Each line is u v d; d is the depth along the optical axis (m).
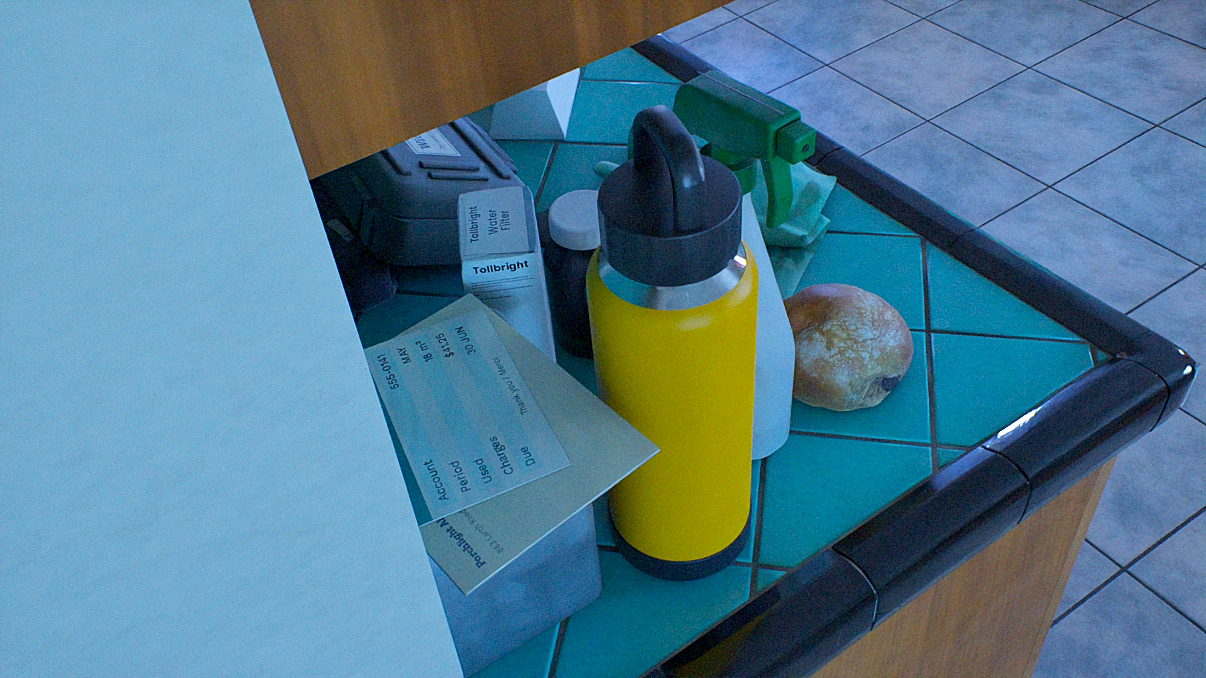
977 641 0.893
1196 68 2.652
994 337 0.797
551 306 0.793
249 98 0.177
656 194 0.511
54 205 0.169
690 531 0.626
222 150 0.179
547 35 0.304
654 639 0.638
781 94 2.722
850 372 0.727
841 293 0.749
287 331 0.207
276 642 0.256
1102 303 0.805
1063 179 2.393
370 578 0.263
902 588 0.666
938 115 2.606
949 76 2.719
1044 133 2.516
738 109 0.564
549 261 0.761
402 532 0.261
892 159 2.491
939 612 0.798
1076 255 2.210
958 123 2.572
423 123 0.296
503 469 0.529
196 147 0.176
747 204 0.623
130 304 0.185
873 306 0.743
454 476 0.529
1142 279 2.147
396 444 0.546
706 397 0.550
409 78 0.286
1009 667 0.995
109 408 0.194
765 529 0.688
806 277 0.857
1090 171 2.402
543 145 1.017
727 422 0.573
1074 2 2.921
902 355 0.744
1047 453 0.710
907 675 0.836
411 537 0.264
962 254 0.861
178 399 0.202
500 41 0.296
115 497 0.206
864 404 0.747
